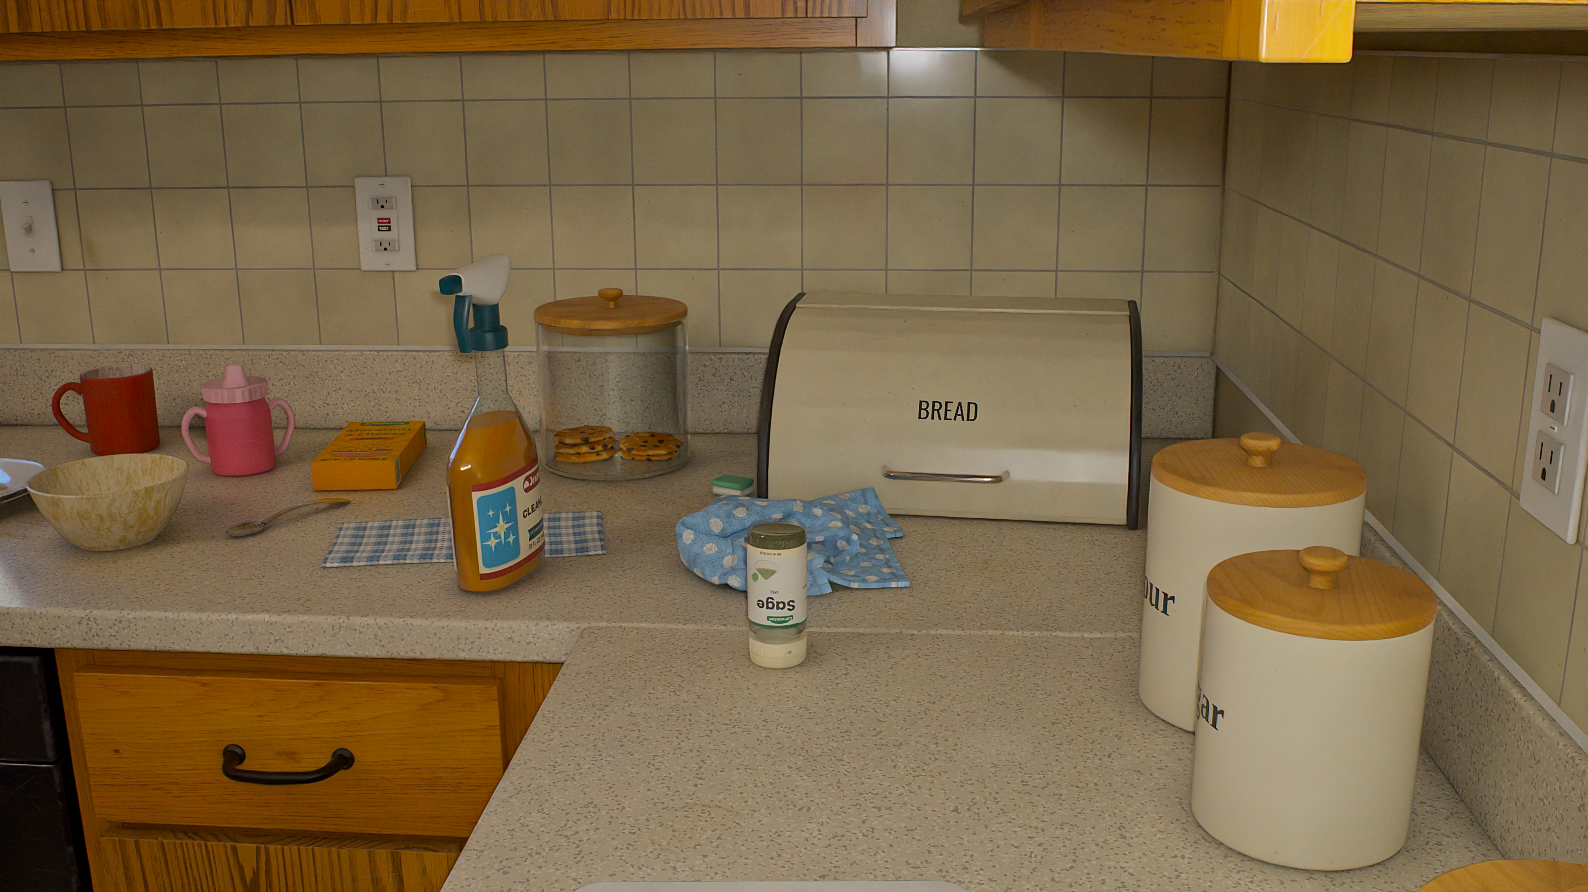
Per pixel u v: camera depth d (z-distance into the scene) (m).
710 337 1.795
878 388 1.504
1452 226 0.982
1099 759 0.985
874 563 1.346
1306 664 0.814
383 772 1.293
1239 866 0.854
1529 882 0.553
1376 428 1.139
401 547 1.405
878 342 1.540
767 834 0.895
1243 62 1.599
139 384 1.726
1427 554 1.024
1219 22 0.337
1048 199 1.721
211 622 1.251
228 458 1.640
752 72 1.707
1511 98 0.885
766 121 1.721
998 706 1.066
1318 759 0.826
